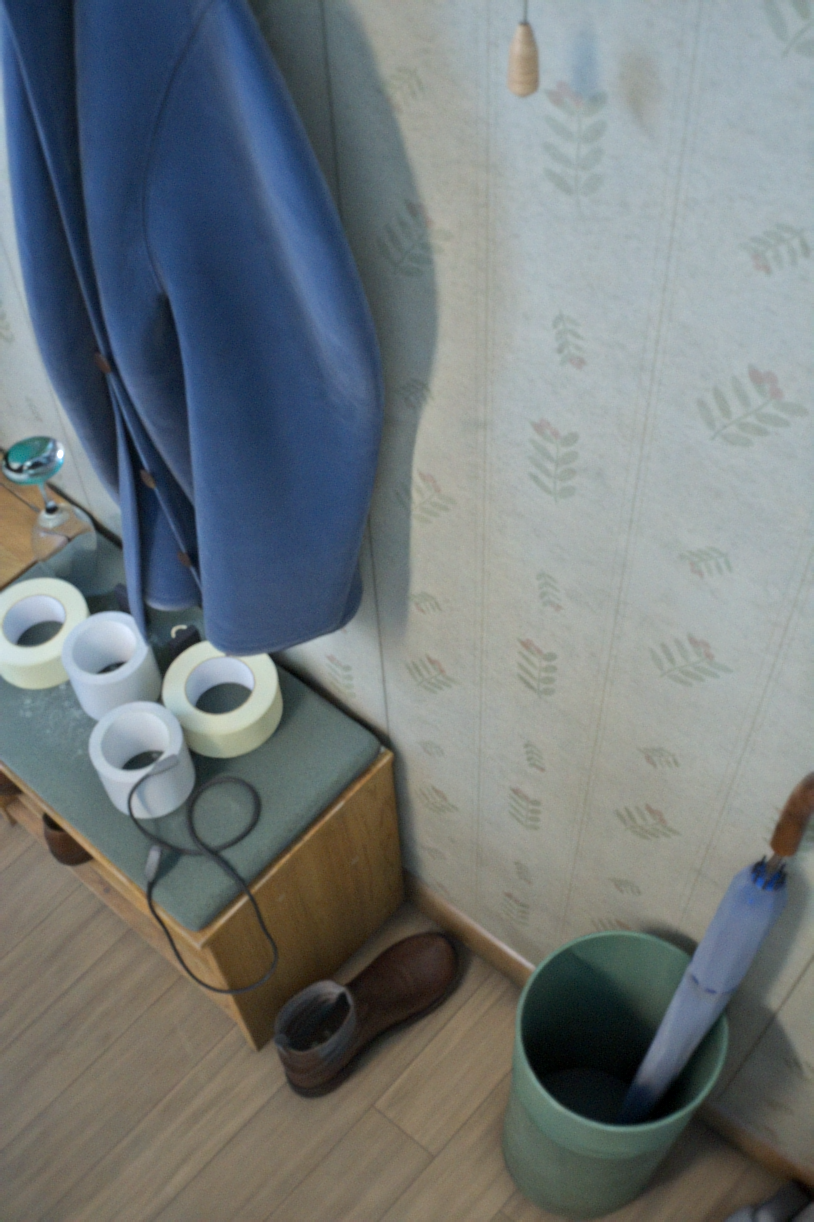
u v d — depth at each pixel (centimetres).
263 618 106.6
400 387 97.1
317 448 97.8
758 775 97.9
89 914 177.5
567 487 90.8
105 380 96.8
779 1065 131.1
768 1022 125.9
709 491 80.5
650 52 60.8
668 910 124.9
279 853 136.4
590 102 65.8
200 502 96.3
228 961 139.7
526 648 110.2
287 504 99.3
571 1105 157.3
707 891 116.5
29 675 144.1
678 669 96.2
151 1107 160.4
